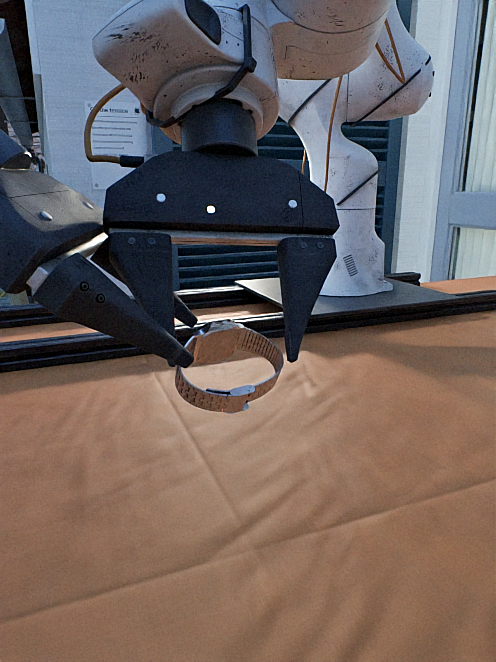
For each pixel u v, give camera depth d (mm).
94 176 1420
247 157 320
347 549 294
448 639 235
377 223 1776
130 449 410
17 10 1447
